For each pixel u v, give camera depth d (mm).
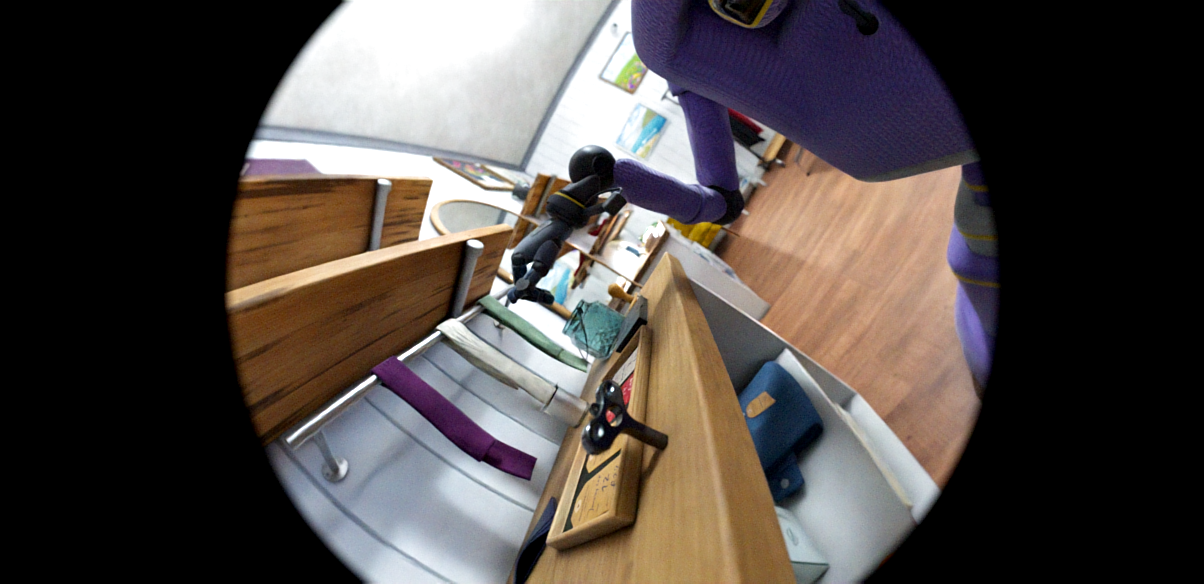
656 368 237
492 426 398
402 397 234
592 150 312
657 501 111
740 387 645
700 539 73
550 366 613
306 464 173
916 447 387
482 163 2292
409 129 1363
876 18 100
